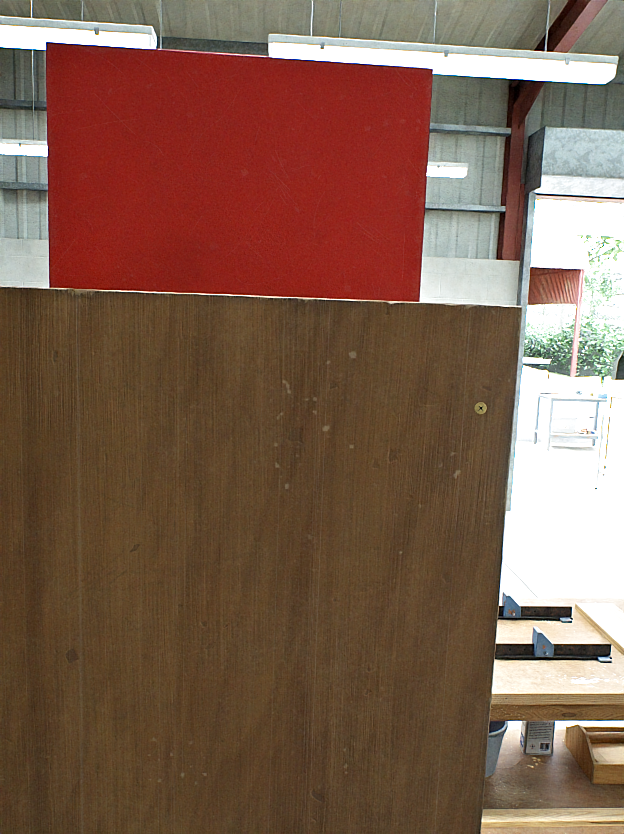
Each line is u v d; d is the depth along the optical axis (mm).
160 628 426
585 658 2327
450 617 437
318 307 405
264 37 6203
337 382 412
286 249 549
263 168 539
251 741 441
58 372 400
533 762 2662
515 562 5495
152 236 540
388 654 438
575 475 8682
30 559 415
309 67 531
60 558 416
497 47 6268
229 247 546
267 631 431
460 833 459
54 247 535
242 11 5838
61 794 437
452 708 446
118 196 533
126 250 540
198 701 434
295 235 548
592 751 2576
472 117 6683
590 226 37312
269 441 414
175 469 413
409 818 455
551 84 6679
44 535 413
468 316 411
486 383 417
